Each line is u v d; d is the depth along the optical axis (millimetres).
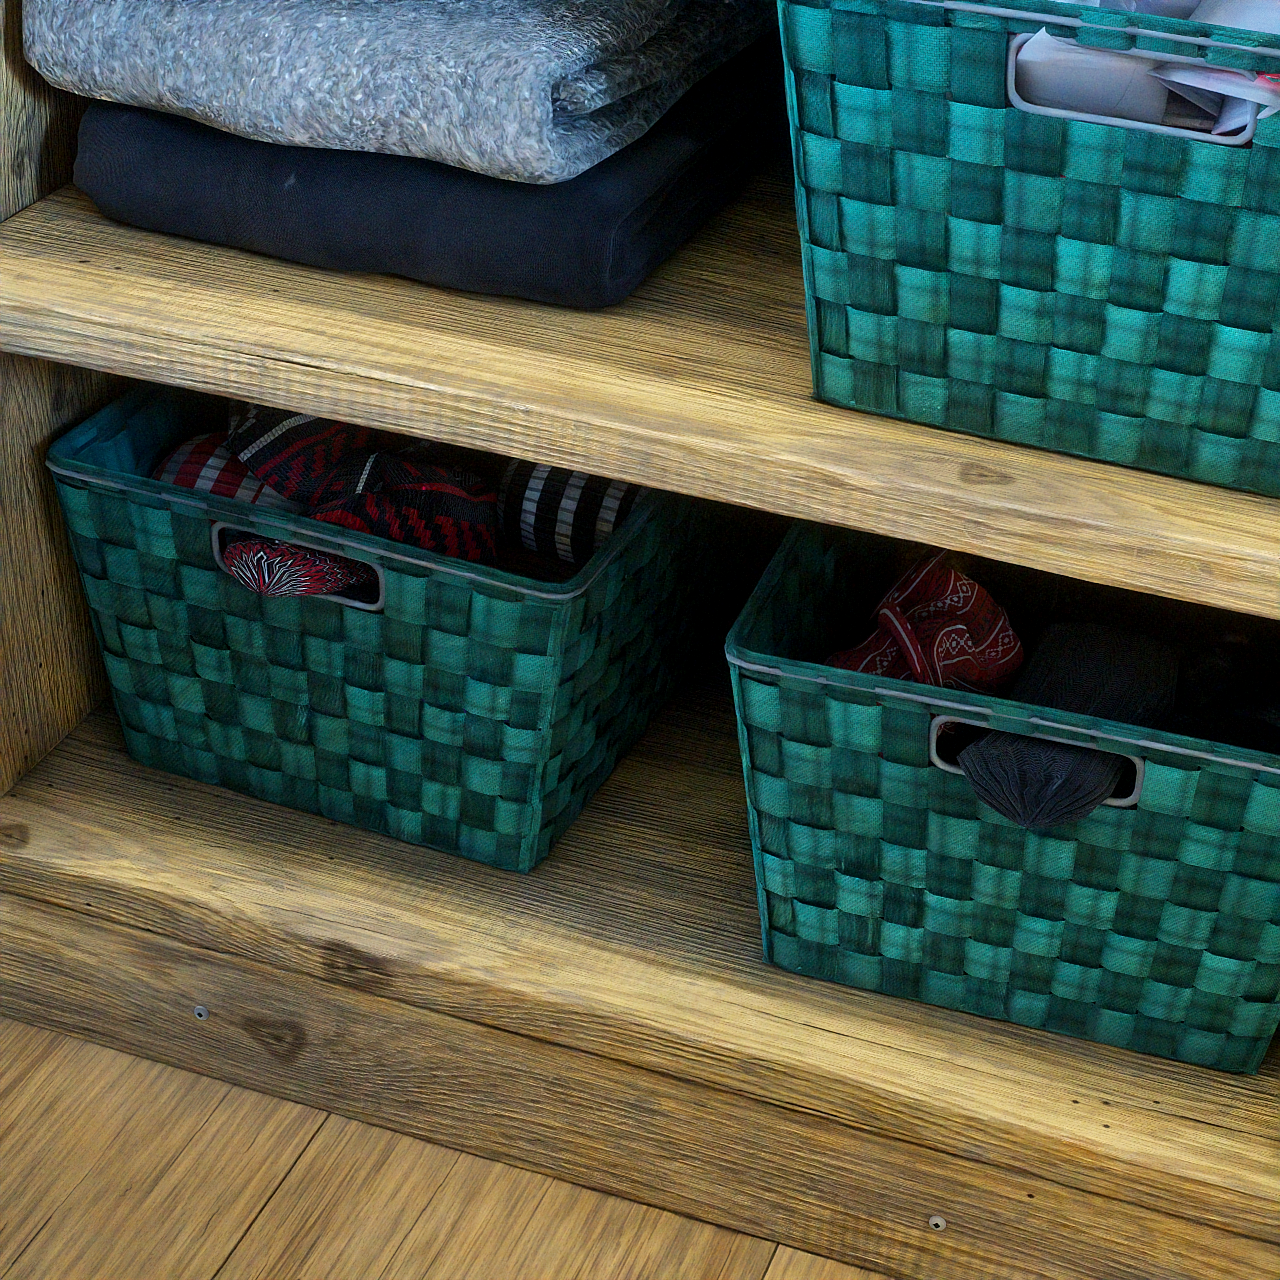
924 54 898
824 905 1130
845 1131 1117
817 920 1132
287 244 1079
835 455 967
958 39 890
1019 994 1122
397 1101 1206
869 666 1111
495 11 1054
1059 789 1020
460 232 1049
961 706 1037
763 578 1114
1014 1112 1086
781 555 1133
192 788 1266
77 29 1063
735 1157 1147
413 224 1053
